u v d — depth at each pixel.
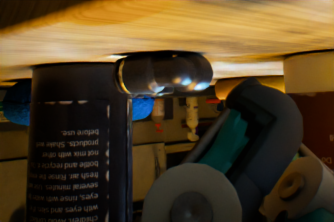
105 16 0.113
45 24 0.123
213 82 0.568
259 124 0.055
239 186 0.051
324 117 0.205
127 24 0.125
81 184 0.214
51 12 0.119
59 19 0.118
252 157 0.053
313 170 0.060
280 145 0.054
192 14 0.114
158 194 0.050
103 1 0.103
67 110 0.220
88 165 0.216
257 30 0.145
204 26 0.133
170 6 0.104
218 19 0.123
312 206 0.056
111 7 0.104
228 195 0.050
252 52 0.214
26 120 0.338
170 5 0.102
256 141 0.054
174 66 0.186
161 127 2.739
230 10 0.111
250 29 0.142
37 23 0.125
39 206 0.214
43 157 0.218
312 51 0.220
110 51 0.189
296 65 0.219
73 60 0.221
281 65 0.309
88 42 0.159
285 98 0.058
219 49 0.196
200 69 0.195
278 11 0.114
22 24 0.131
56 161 0.216
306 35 0.161
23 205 2.060
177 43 0.171
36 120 0.225
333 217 0.056
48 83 0.226
